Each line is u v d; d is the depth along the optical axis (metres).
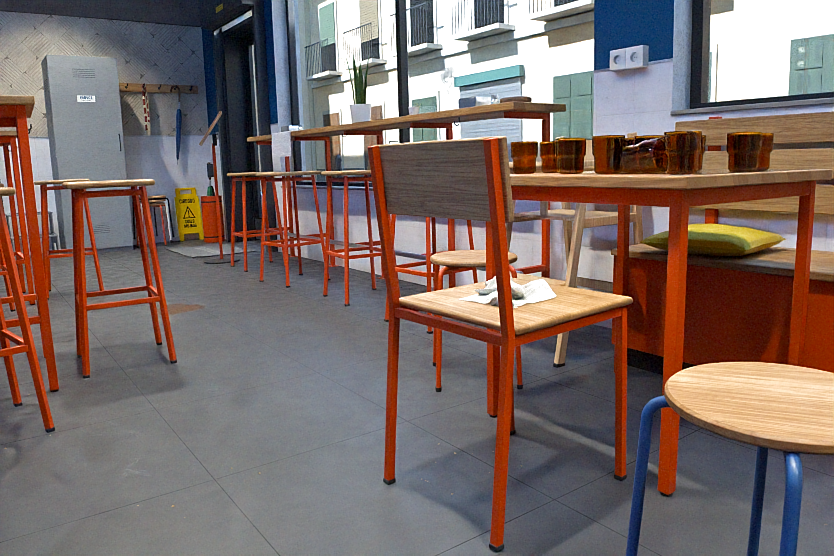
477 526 1.369
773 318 1.909
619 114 2.772
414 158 1.348
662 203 1.384
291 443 1.812
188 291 4.134
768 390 0.886
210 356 2.678
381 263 4.407
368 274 4.591
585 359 2.501
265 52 5.692
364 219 4.641
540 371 2.375
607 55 2.784
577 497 1.475
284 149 4.750
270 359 2.616
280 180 4.149
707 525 1.338
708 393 0.884
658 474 1.469
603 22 2.779
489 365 1.936
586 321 1.379
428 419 1.959
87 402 2.167
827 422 0.771
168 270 5.033
